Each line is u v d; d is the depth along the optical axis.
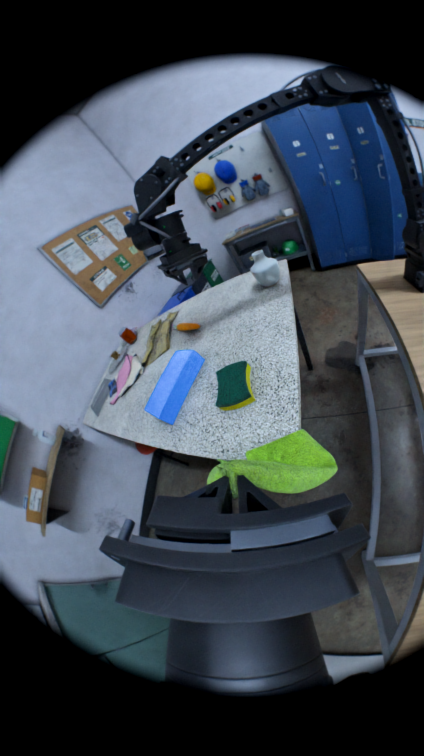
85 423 0.707
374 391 0.847
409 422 0.665
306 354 0.978
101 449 0.842
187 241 0.282
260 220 1.538
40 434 0.443
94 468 0.756
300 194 0.969
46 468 0.457
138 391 0.530
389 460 0.632
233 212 1.467
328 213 1.072
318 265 1.780
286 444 0.230
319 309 1.376
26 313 0.445
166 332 0.633
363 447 0.733
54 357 0.638
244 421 0.291
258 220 1.540
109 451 0.891
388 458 0.640
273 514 0.054
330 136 0.427
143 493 1.023
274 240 1.749
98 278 0.887
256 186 1.126
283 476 0.138
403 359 0.299
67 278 0.665
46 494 0.330
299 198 1.069
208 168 0.973
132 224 0.213
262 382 0.318
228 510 0.077
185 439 0.327
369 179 0.637
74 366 0.763
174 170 0.143
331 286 1.472
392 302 0.341
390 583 0.264
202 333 0.517
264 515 0.054
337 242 1.306
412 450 0.591
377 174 0.543
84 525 0.529
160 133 0.501
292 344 0.334
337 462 0.758
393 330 0.330
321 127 0.371
